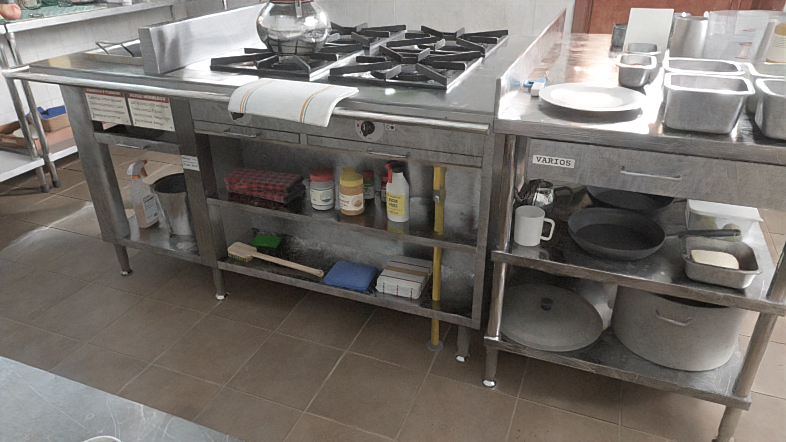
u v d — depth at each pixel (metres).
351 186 1.832
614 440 1.643
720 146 1.244
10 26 2.861
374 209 1.930
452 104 1.519
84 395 0.592
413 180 1.992
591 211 1.723
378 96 1.600
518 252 1.589
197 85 1.786
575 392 1.808
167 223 2.326
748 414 1.724
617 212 1.716
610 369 1.623
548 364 1.924
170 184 2.392
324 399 1.795
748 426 1.684
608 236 1.652
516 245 1.623
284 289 2.339
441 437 1.657
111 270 2.488
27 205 3.081
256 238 2.279
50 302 2.283
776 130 1.222
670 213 1.787
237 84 1.739
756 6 3.576
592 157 1.373
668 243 1.623
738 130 1.298
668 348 1.589
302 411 1.755
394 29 2.495
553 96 1.516
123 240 2.317
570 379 1.860
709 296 1.420
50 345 2.048
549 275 2.043
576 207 1.833
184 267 2.500
